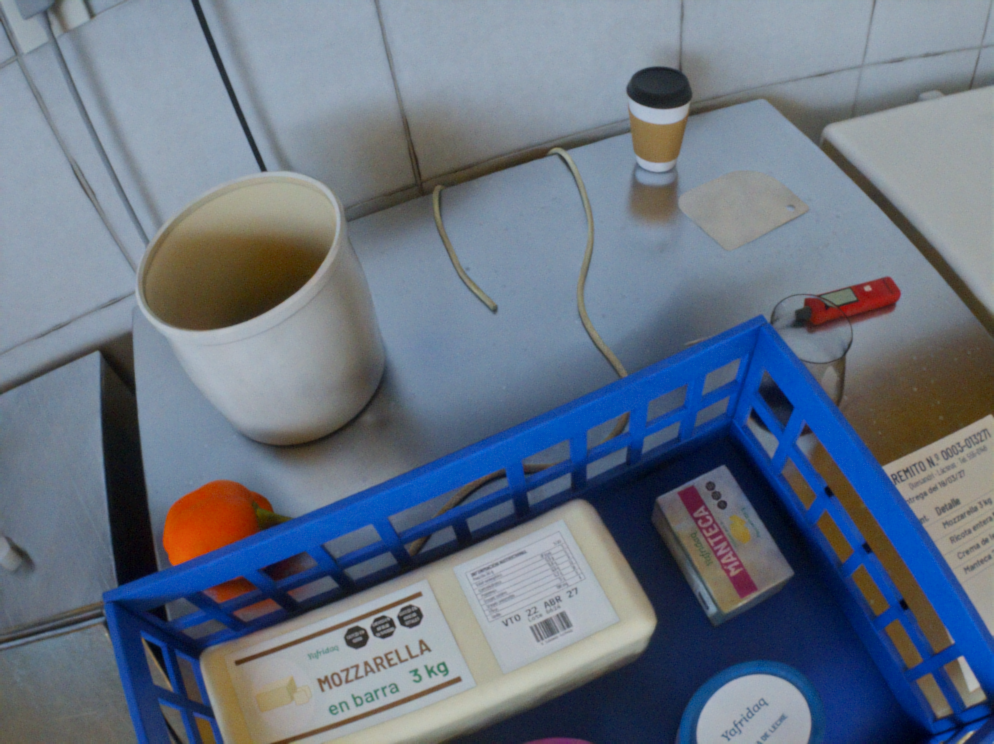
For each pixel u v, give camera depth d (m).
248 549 0.382
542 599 0.395
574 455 0.457
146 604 0.383
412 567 0.484
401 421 0.598
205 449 0.600
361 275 0.558
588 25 0.712
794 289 0.637
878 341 0.592
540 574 0.404
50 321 0.730
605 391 0.418
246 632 0.464
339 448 0.588
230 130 0.658
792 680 0.356
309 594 0.514
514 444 0.412
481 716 0.380
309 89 0.659
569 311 0.648
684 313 0.633
